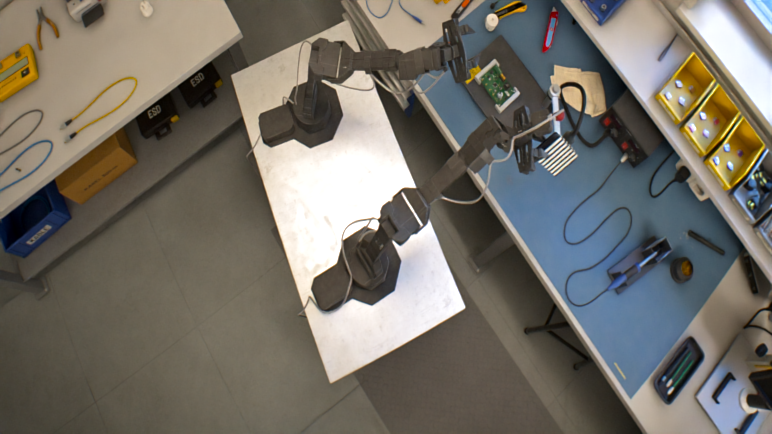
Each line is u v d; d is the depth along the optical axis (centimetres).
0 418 211.6
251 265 246.8
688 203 168.2
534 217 168.7
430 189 135.0
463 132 181.2
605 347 150.6
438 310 163.2
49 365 223.3
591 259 162.3
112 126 182.5
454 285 166.4
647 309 154.6
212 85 257.4
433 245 171.9
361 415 218.6
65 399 217.2
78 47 195.3
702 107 154.4
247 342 231.8
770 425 137.2
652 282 158.0
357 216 176.2
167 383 222.8
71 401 217.0
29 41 196.4
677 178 153.7
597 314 155.0
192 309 237.5
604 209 168.9
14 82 184.8
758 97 146.9
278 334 233.6
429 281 167.1
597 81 186.3
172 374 224.7
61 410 215.0
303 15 302.1
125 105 185.8
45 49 195.0
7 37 197.1
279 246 250.6
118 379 222.5
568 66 190.5
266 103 192.9
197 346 230.4
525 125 134.4
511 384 222.4
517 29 196.9
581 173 174.2
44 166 175.8
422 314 162.8
